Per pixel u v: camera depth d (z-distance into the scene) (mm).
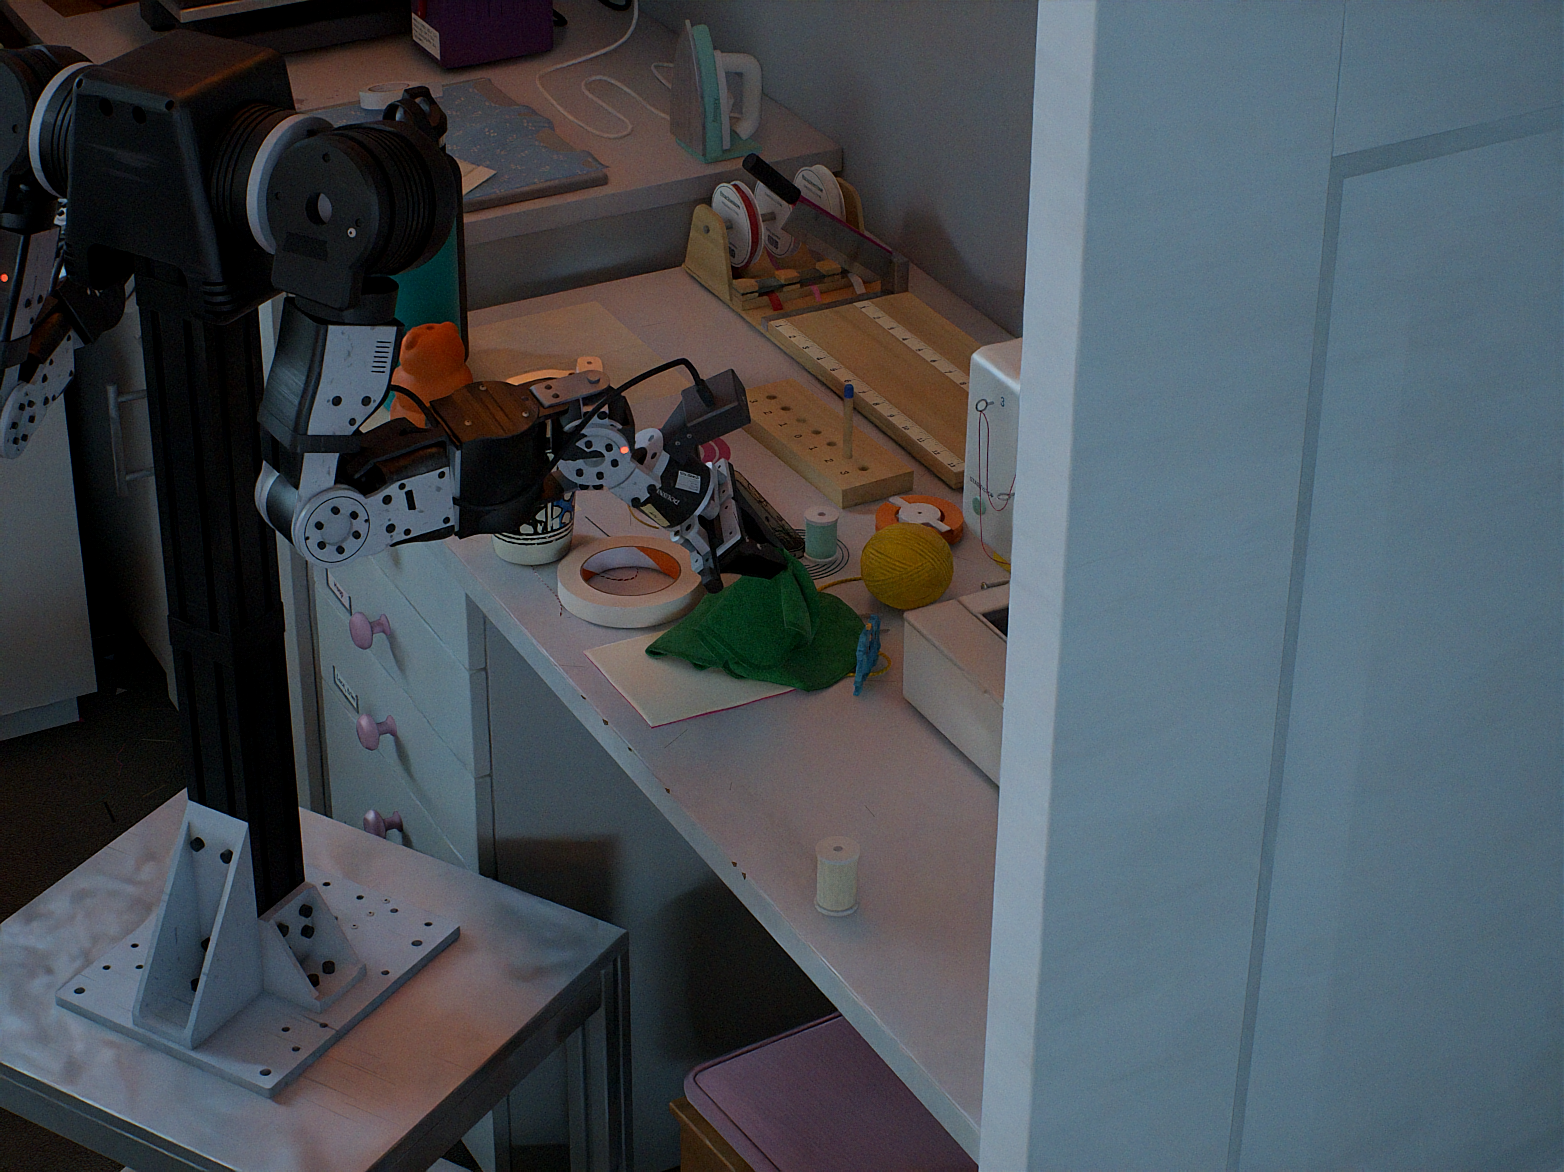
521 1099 2855
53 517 3473
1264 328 1158
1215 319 1143
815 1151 2344
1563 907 1428
